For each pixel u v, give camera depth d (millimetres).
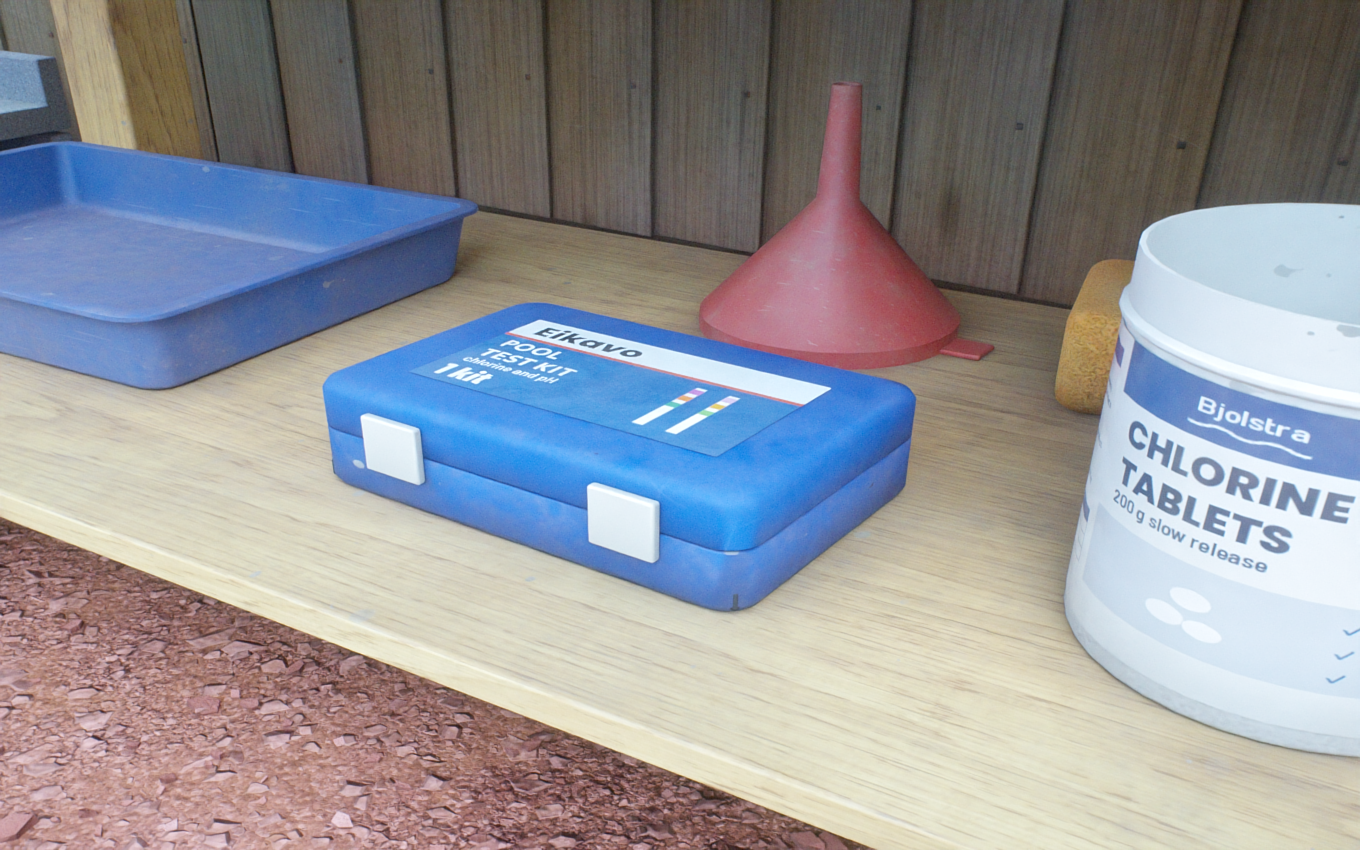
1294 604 394
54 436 638
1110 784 405
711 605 491
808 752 419
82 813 654
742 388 558
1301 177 852
